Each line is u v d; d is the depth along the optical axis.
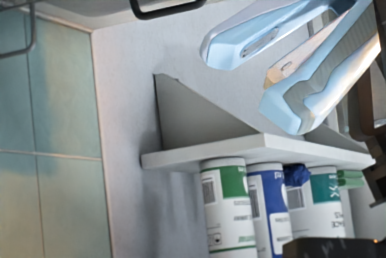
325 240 0.556
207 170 1.297
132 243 1.257
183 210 1.420
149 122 1.373
